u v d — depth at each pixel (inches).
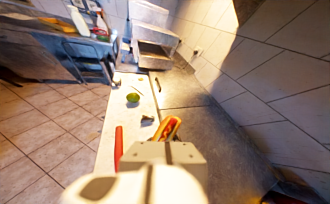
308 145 10.66
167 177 2.79
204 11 24.50
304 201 10.81
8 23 24.87
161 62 22.93
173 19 42.57
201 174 4.21
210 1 22.51
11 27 25.25
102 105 47.69
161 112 14.79
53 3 31.70
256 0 13.34
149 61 21.88
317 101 9.99
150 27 20.79
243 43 16.33
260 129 14.73
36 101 40.28
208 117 16.98
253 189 10.26
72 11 26.55
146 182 2.53
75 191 2.58
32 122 34.43
